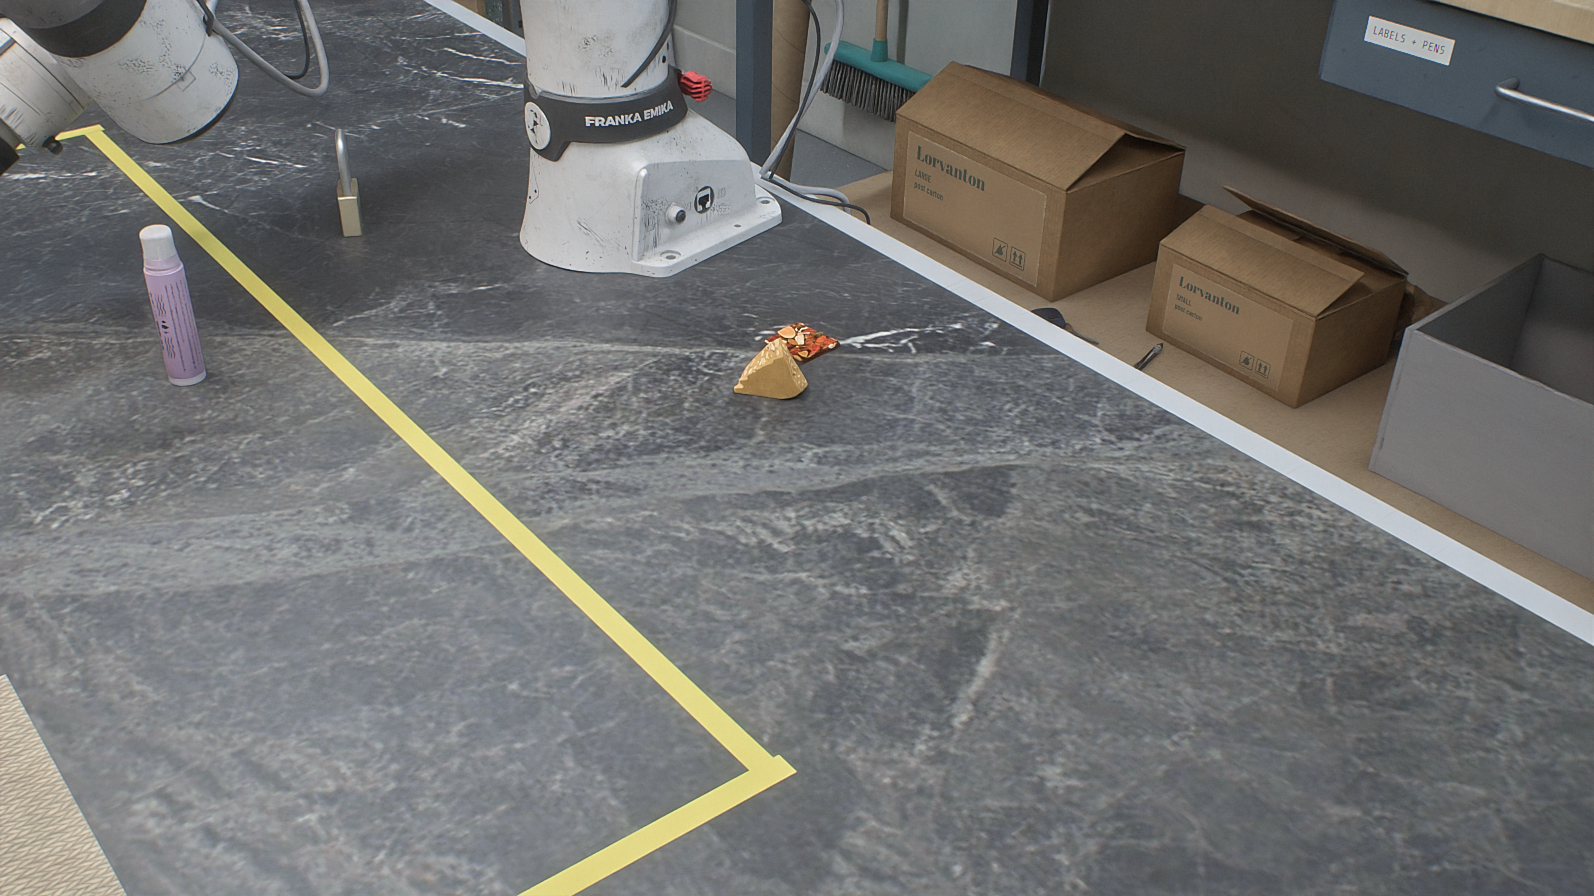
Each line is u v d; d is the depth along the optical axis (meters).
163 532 0.949
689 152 1.250
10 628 0.871
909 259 1.288
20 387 1.085
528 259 1.267
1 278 1.220
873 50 3.020
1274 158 2.502
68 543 0.938
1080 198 2.206
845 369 1.130
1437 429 1.830
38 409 1.062
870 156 3.232
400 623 0.882
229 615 0.885
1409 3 1.475
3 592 0.898
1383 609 0.912
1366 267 2.091
